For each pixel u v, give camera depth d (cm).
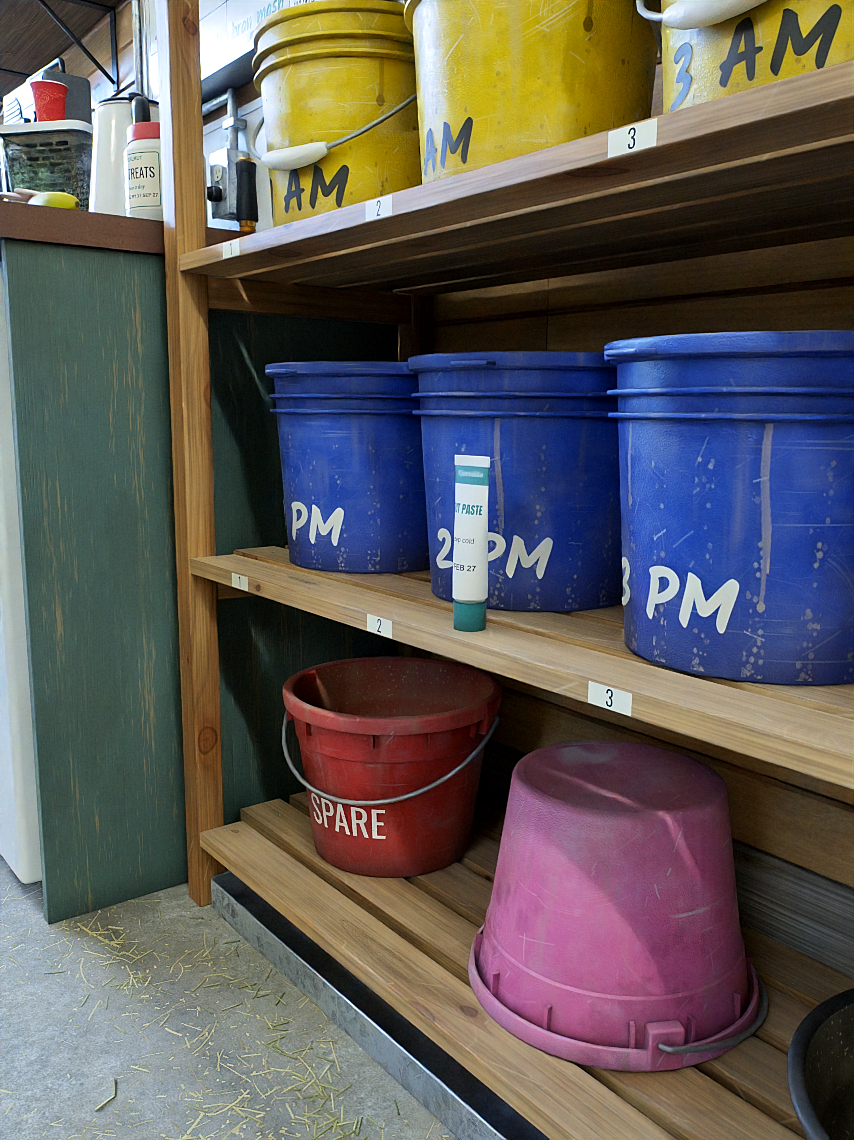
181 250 116.8
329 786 115.4
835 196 73.2
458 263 108.3
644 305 111.8
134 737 130.0
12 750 125.2
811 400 63.0
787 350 61.8
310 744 115.7
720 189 71.1
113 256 119.6
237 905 123.4
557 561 90.4
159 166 127.7
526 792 88.9
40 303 115.1
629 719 119.6
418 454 110.7
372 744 110.2
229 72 172.1
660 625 71.9
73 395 118.9
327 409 108.2
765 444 64.4
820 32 61.9
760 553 66.0
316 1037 104.2
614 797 87.6
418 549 113.4
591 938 84.0
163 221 121.8
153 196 128.3
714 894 85.9
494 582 91.8
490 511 90.4
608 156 63.2
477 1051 85.4
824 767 55.2
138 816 131.9
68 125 163.7
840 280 93.1
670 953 83.7
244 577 110.9
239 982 114.1
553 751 99.3
